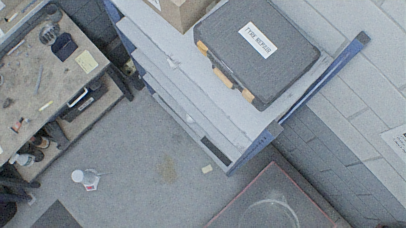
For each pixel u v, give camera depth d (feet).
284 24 3.713
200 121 6.223
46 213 8.839
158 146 9.261
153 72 6.418
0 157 6.362
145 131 9.346
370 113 4.244
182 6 3.476
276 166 8.497
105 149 9.239
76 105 8.189
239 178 9.084
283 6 4.089
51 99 6.615
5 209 7.535
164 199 8.965
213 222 8.211
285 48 3.652
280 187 8.388
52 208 8.870
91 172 8.789
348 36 3.510
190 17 3.836
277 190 8.372
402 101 3.516
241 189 9.022
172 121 9.405
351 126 4.922
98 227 8.794
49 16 6.736
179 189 9.021
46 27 6.869
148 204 8.935
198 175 9.100
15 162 7.801
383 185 5.424
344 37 3.587
